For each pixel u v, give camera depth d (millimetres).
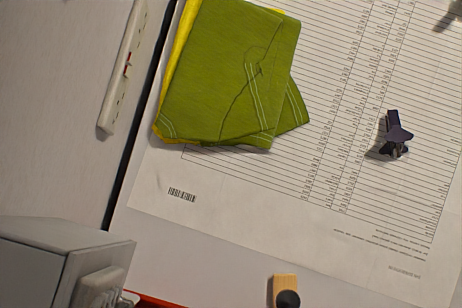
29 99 622
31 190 711
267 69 1137
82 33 729
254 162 1155
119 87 935
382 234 1149
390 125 1128
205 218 1150
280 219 1150
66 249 495
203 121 1124
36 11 574
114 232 1150
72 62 724
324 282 1145
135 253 1148
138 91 1168
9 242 491
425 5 1171
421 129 1159
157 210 1151
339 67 1165
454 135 1158
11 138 604
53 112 708
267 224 1150
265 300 1143
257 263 1147
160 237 1149
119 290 632
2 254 491
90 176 981
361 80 1163
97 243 626
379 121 1160
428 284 1144
